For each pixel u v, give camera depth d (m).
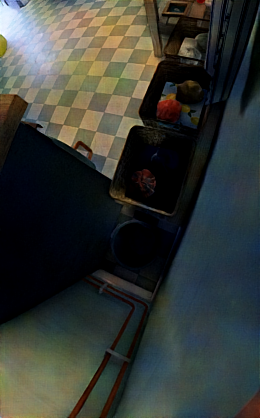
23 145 0.348
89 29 1.371
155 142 0.792
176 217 0.801
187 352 0.124
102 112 1.246
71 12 1.475
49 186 0.474
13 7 1.886
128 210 1.147
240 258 0.109
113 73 1.254
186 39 0.789
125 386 0.382
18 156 0.346
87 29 1.378
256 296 0.073
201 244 0.264
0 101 0.291
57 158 0.465
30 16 1.681
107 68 1.272
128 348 0.560
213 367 0.077
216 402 0.056
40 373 0.345
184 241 0.560
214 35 0.233
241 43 0.175
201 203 0.469
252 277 0.084
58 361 0.406
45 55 1.474
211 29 0.227
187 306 0.194
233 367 0.061
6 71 1.620
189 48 0.708
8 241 0.392
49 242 0.557
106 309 0.758
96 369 0.428
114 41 1.285
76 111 1.303
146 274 1.091
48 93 1.398
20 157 0.352
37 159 0.400
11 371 0.312
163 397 0.116
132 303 0.835
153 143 0.807
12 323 0.462
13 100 0.283
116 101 1.226
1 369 0.303
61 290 0.739
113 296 0.858
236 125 0.287
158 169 0.721
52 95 1.383
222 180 0.273
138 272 1.104
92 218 0.805
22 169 0.368
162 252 1.078
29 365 0.353
